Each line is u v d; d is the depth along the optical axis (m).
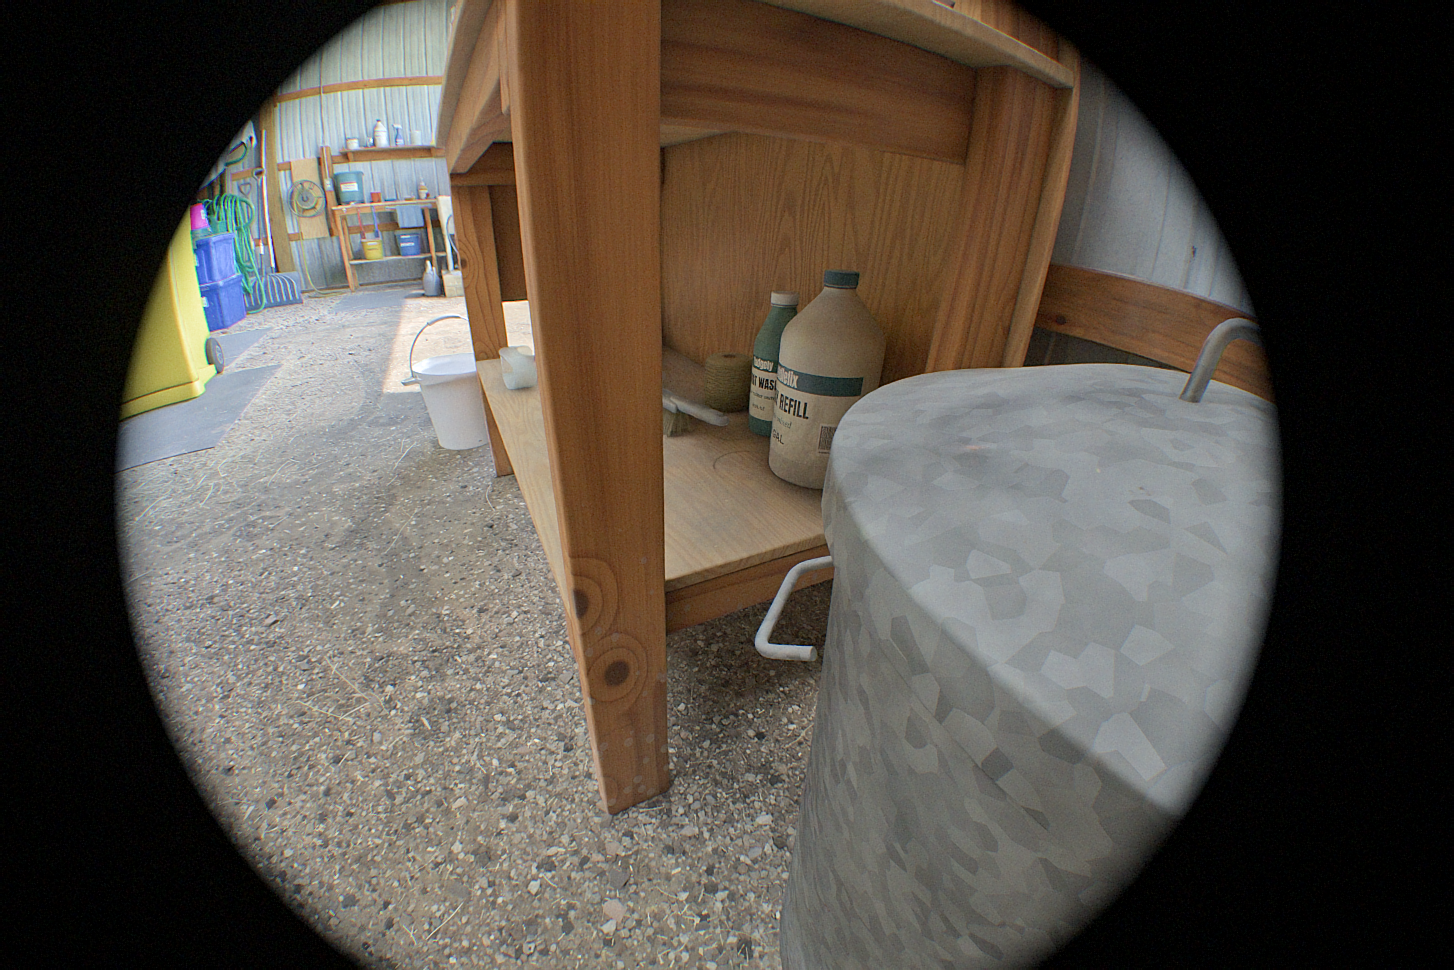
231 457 1.538
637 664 0.521
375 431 1.726
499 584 1.041
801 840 0.379
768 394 0.835
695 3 0.304
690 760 0.714
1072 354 0.657
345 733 0.716
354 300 4.428
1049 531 0.160
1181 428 0.184
